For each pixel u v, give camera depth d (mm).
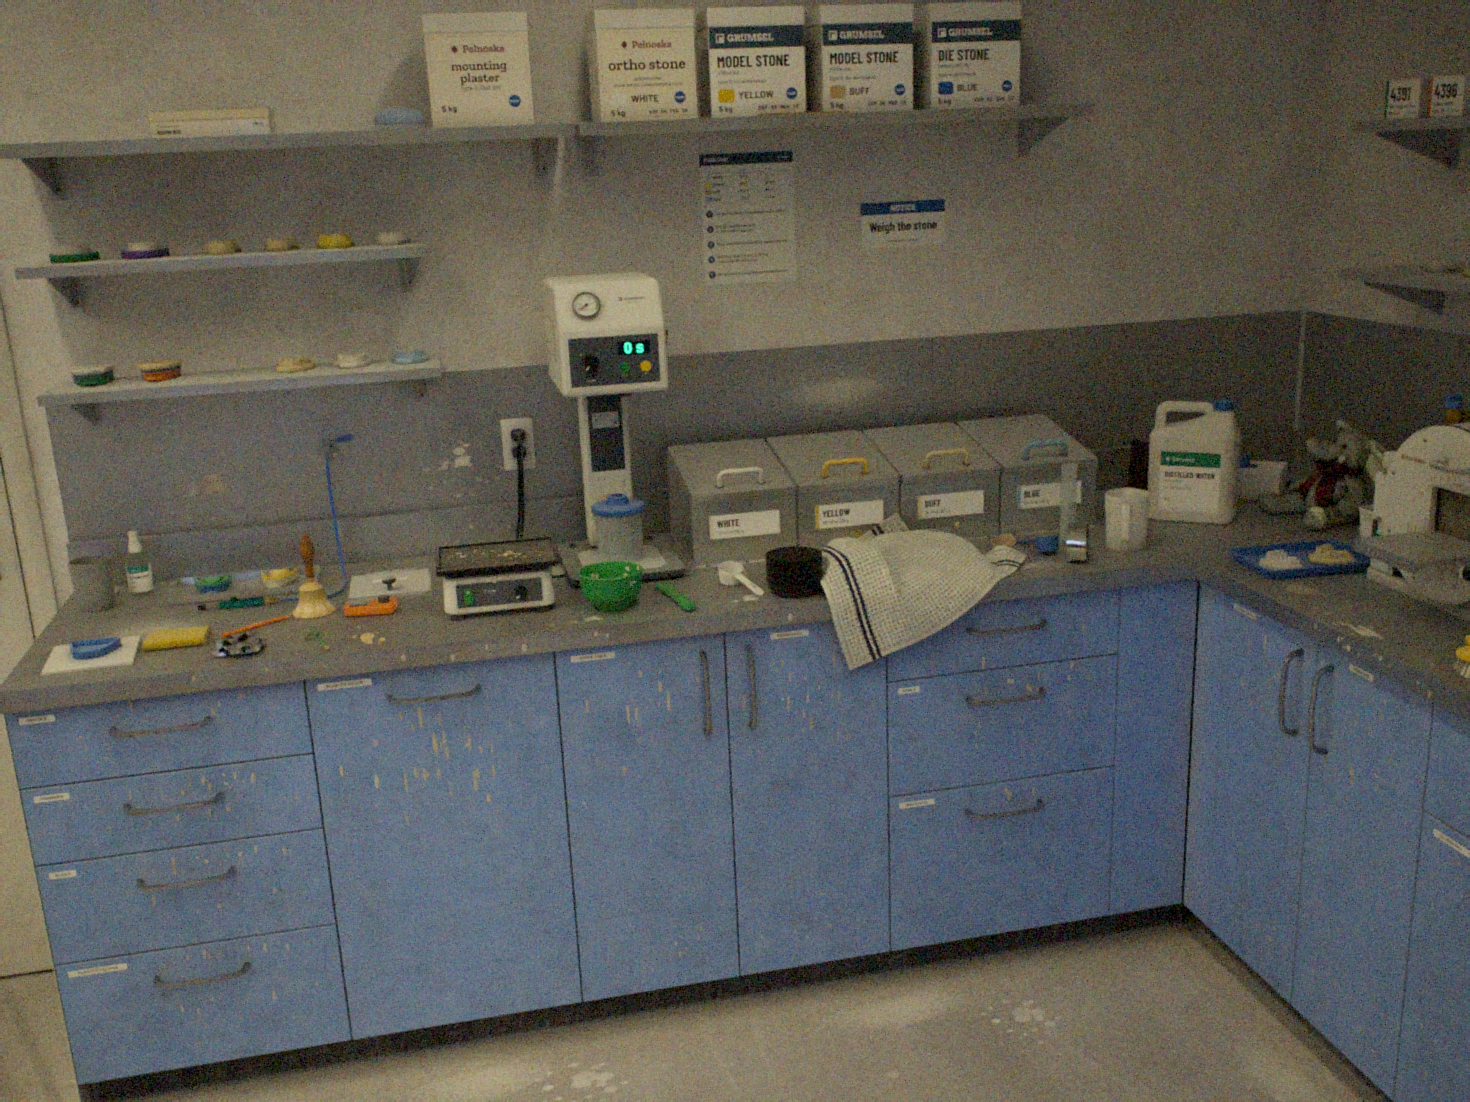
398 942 2719
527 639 2593
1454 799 2222
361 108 2897
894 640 2746
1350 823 2491
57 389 2774
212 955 2642
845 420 3301
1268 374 3517
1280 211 3414
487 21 2728
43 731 2466
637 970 2852
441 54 2726
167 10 2772
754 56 2863
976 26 2947
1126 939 3175
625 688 2687
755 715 2722
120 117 2803
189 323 2931
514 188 3005
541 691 2651
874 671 2795
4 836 3123
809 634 2743
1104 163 3283
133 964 2612
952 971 3081
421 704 2605
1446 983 2285
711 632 2671
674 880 2817
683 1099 2701
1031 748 2922
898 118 2898
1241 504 3279
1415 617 2477
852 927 2938
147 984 2628
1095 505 3326
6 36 2723
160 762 2526
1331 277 3379
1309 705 2575
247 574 3003
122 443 2958
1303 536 3000
